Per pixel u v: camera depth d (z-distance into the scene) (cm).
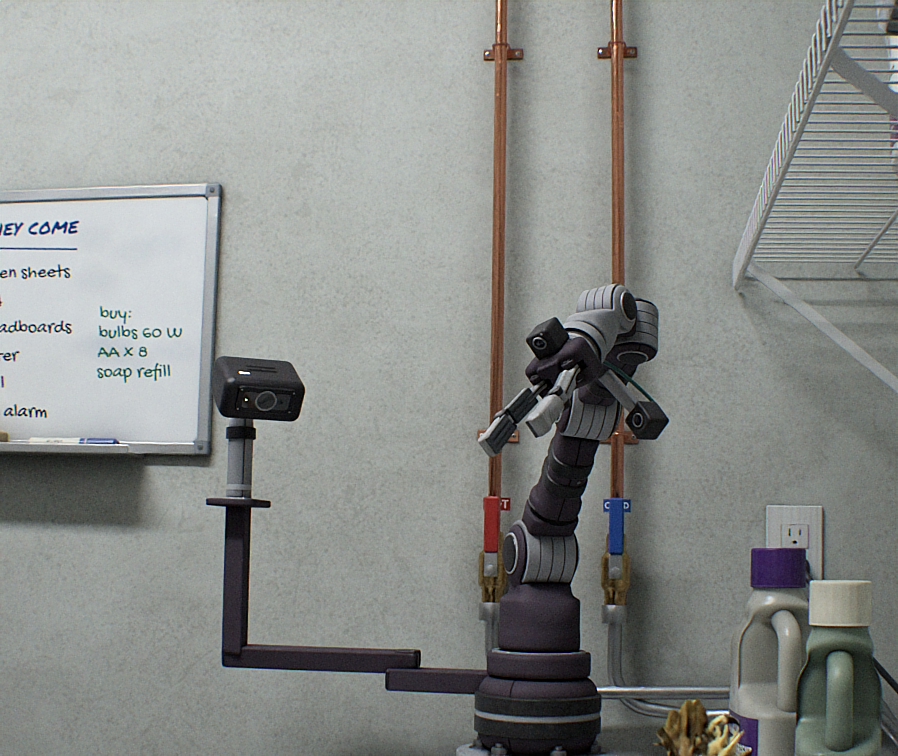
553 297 171.7
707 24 172.8
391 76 178.2
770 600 134.3
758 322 167.6
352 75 179.0
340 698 169.8
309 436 174.3
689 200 170.6
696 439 167.1
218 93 181.5
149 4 184.7
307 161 178.5
